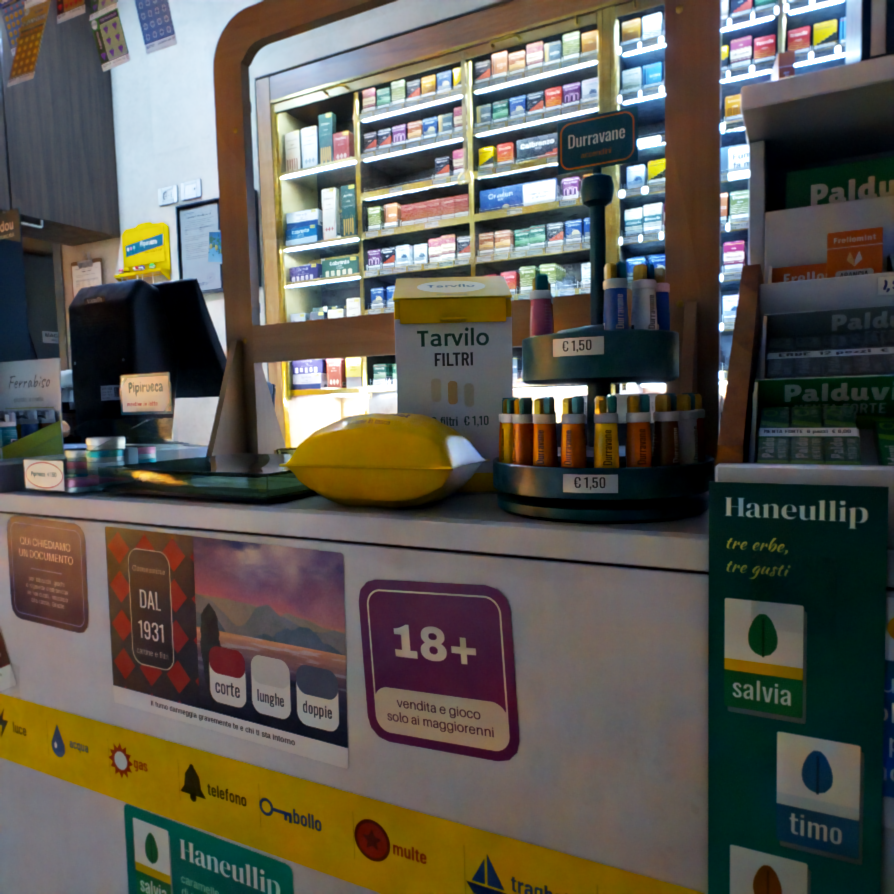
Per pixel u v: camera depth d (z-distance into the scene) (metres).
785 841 0.444
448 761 0.562
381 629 0.582
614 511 0.518
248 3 2.735
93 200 3.046
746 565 0.442
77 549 0.762
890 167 0.697
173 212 3.010
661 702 0.478
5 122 2.708
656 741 0.482
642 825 0.491
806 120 0.679
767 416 0.503
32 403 0.969
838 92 0.618
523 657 0.524
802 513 0.425
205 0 2.836
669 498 0.523
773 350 0.583
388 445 0.603
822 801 0.432
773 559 0.434
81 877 0.806
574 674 0.506
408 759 0.580
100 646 0.757
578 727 0.508
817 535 0.422
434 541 0.552
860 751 0.420
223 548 0.659
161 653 0.711
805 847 0.438
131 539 0.719
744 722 0.450
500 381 0.699
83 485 0.785
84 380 1.314
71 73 2.948
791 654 0.434
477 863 0.556
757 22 1.959
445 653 0.555
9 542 0.820
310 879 0.641
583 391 2.617
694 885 0.477
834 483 0.424
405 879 0.590
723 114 2.202
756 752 0.448
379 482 0.609
